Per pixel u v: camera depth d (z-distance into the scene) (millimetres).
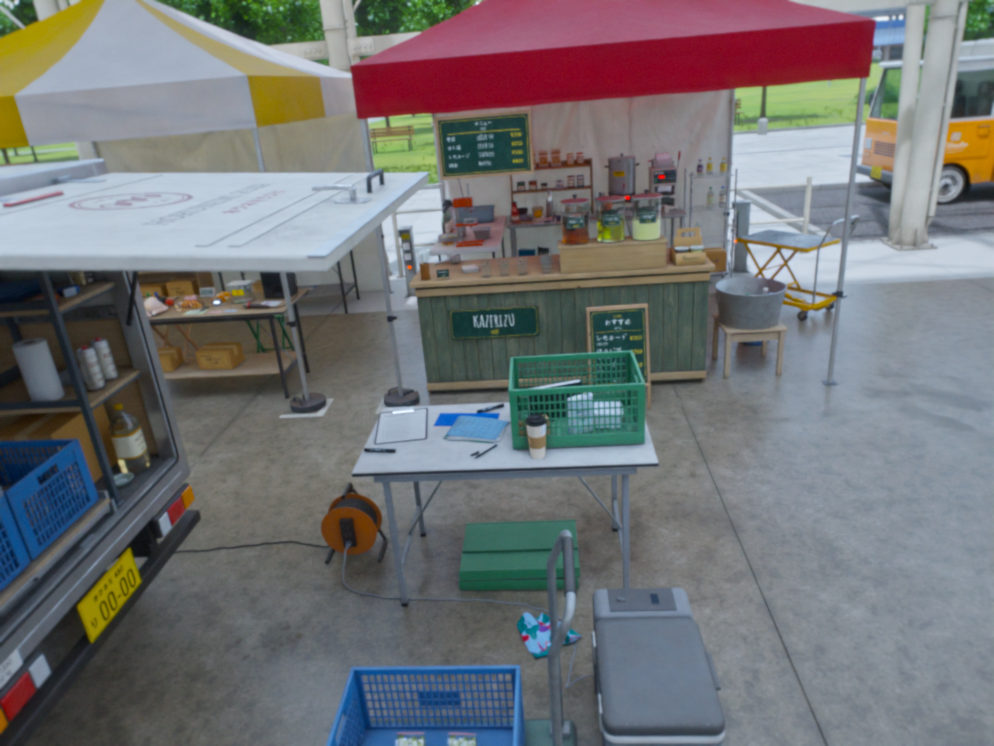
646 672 2091
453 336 4966
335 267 7896
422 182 2481
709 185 7294
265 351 6273
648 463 2681
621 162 6791
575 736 2223
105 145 7555
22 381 2921
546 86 4205
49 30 5236
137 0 5484
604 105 7075
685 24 4240
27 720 2193
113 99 4397
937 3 7062
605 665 2132
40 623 2267
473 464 2767
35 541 2334
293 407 5056
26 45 5130
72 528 2497
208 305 5329
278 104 4788
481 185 7466
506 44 4272
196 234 1570
